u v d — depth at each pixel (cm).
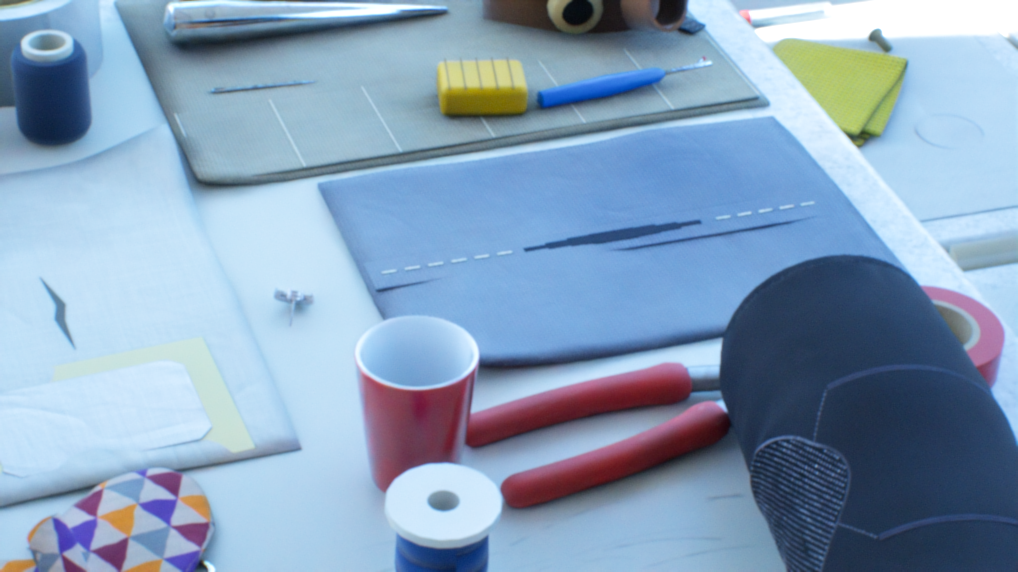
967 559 68.9
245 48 112.8
